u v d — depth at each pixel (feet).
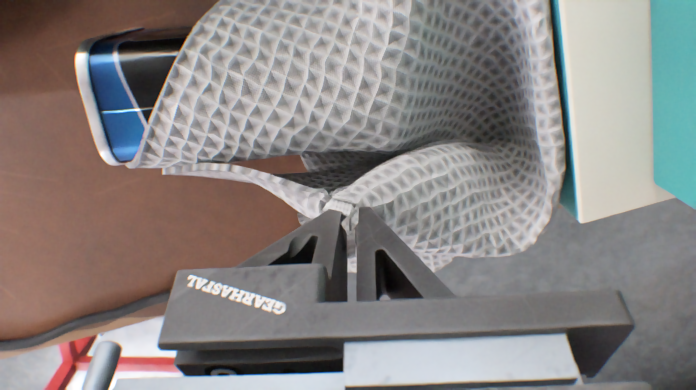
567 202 0.640
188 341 0.284
